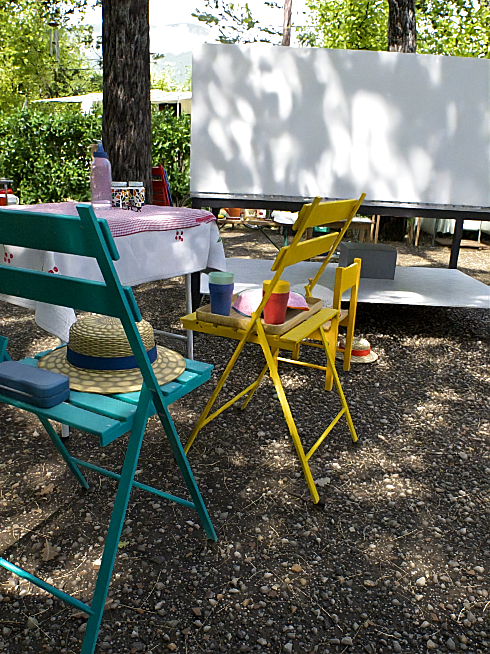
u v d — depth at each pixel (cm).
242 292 161.8
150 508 136.9
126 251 157.9
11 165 803.6
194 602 107.8
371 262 326.5
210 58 233.9
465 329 313.6
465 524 135.8
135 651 94.6
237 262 363.6
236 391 212.5
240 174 249.2
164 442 170.0
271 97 238.4
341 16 885.8
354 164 246.6
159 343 263.8
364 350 250.3
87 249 74.8
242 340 134.7
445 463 165.0
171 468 155.6
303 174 248.6
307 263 372.1
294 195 251.6
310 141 243.9
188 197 728.8
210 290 145.1
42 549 120.1
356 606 108.4
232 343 268.7
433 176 247.3
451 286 317.6
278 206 255.0
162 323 295.7
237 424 185.0
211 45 232.2
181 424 182.5
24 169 783.2
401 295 287.3
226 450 167.3
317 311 158.8
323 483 150.3
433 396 213.4
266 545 125.5
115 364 101.2
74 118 769.0
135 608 104.9
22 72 1403.9
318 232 709.3
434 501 144.8
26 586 109.1
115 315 82.5
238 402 201.2
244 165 247.9
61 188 787.9
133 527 129.4
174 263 179.3
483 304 275.8
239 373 228.4
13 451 160.0
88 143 758.9
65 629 99.2
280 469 158.1
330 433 181.7
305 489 147.6
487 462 166.5
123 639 98.1
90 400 93.3
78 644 96.3
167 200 447.1
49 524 127.5
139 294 358.7
